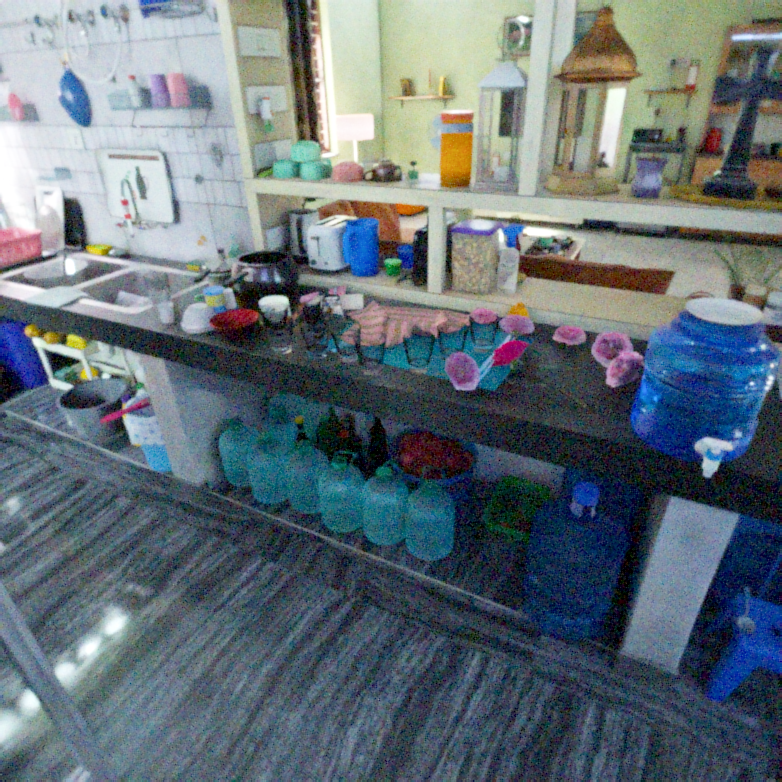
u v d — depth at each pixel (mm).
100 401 2737
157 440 2244
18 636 952
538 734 1417
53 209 2691
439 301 1906
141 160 2307
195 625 1731
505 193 1631
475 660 1604
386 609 1768
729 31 4778
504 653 1622
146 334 1819
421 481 1830
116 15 1971
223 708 1497
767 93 1330
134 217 2447
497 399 1352
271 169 2079
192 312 1756
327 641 1672
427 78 6472
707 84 5270
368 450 2454
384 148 7141
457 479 1948
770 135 5214
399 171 1866
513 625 1704
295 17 4960
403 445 2005
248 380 1679
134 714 1487
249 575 1904
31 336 2812
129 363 3104
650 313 1690
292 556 1977
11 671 1604
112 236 2643
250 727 1450
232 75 1870
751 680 1527
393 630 1700
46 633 1716
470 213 1980
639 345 1604
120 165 2379
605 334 1496
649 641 1448
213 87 1975
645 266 4883
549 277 2202
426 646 1649
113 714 1488
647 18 5248
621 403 1322
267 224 2153
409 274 2072
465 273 1864
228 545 2031
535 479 2125
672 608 1359
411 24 6273
